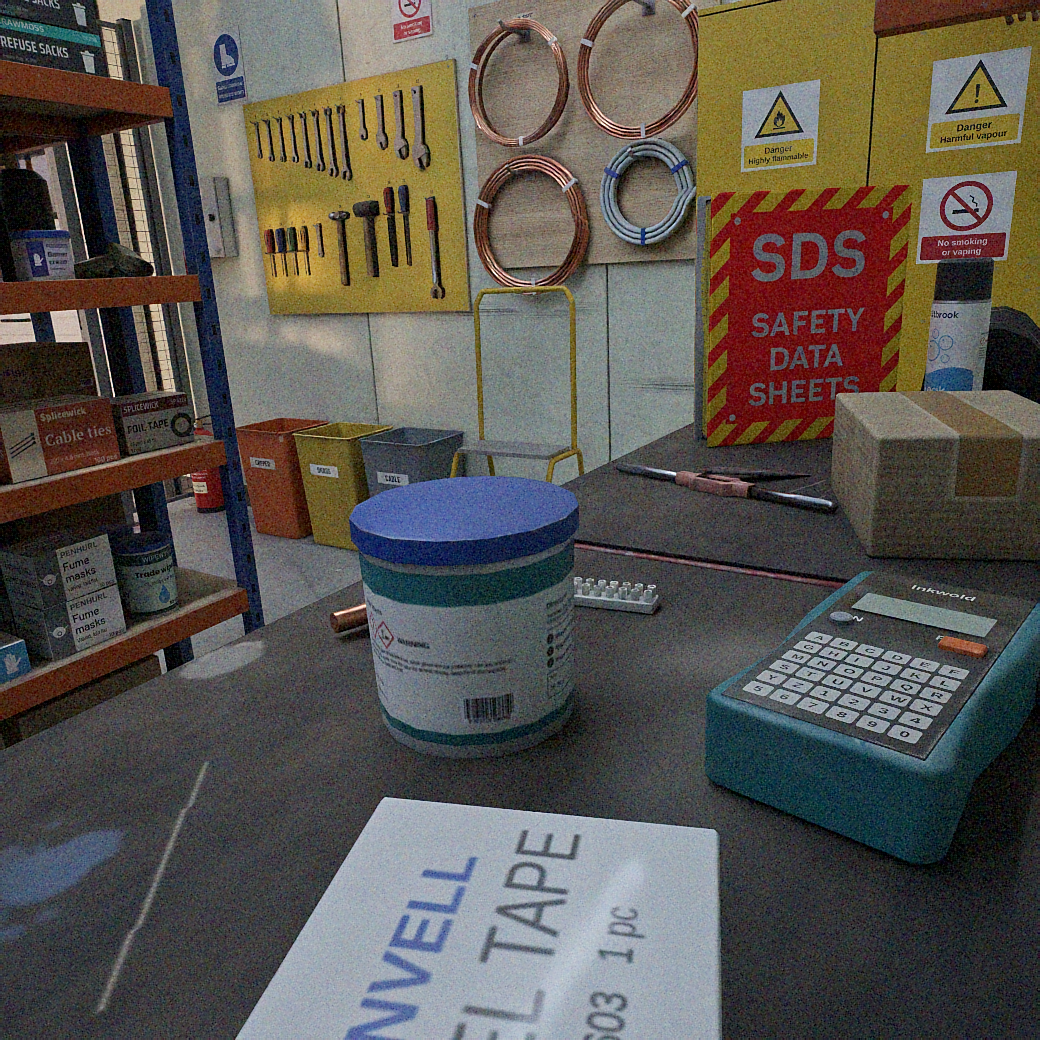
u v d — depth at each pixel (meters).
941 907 0.311
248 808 0.390
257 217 3.914
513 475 3.541
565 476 3.401
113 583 1.735
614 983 0.182
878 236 1.033
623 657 0.520
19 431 1.552
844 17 2.047
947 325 1.030
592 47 2.772
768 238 1.016
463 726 0.414
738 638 0.538
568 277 3.102
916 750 0.324
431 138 3.288
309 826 0.375
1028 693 0.412
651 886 0.210
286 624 0.596
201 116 3.958
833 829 0.347
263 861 0.354
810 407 1.085
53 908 0.333
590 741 0.430
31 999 0.291
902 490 0.644
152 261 4.442
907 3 0.821
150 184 4.165
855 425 0.726
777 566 0.658
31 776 0.425
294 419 4.114
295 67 3.578
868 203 1.020
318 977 0.188
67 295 1.549
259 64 3.681
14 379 1.925
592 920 0.200
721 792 0.384
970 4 0.795
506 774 0.406
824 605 0.463
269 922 0.320
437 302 3.487
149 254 4.440
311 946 0.197
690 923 0.198
